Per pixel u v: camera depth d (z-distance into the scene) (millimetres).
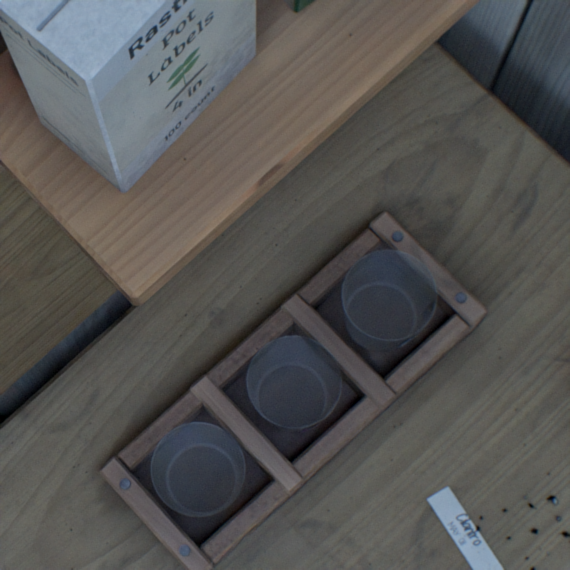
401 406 914
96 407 942
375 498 903
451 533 891
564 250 922
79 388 946
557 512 886
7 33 416
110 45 386
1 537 931
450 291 886
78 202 493
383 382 880
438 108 956
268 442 881
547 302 916
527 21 947
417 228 939
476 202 937
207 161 490
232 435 887
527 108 1049
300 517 907
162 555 914
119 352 948
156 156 488
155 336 947
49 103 456
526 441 898
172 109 464
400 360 909
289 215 953
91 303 883
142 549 916
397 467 906
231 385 920
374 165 953
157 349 945
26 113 503
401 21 492
